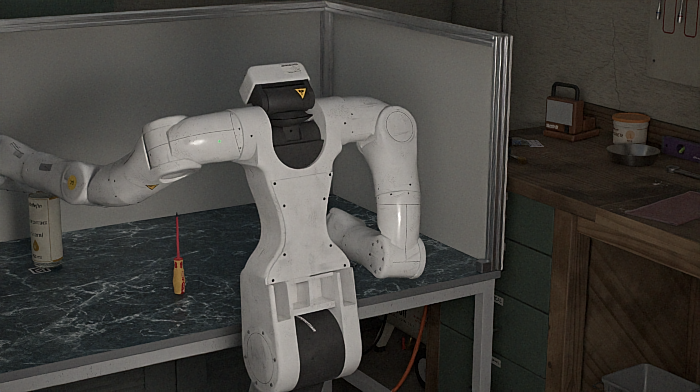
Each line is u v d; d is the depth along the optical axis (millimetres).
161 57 3468
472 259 3238
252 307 2488
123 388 3751
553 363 3403
